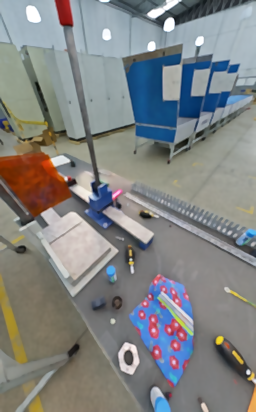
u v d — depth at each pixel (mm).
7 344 937
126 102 5134
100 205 596
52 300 1126
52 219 615
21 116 4212
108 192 597
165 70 1901
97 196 573
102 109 4528
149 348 327
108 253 509
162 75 1978
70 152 3914
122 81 4601
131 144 4240
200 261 488
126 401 746
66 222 597
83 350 900
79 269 436
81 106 365
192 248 528
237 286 422
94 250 486
